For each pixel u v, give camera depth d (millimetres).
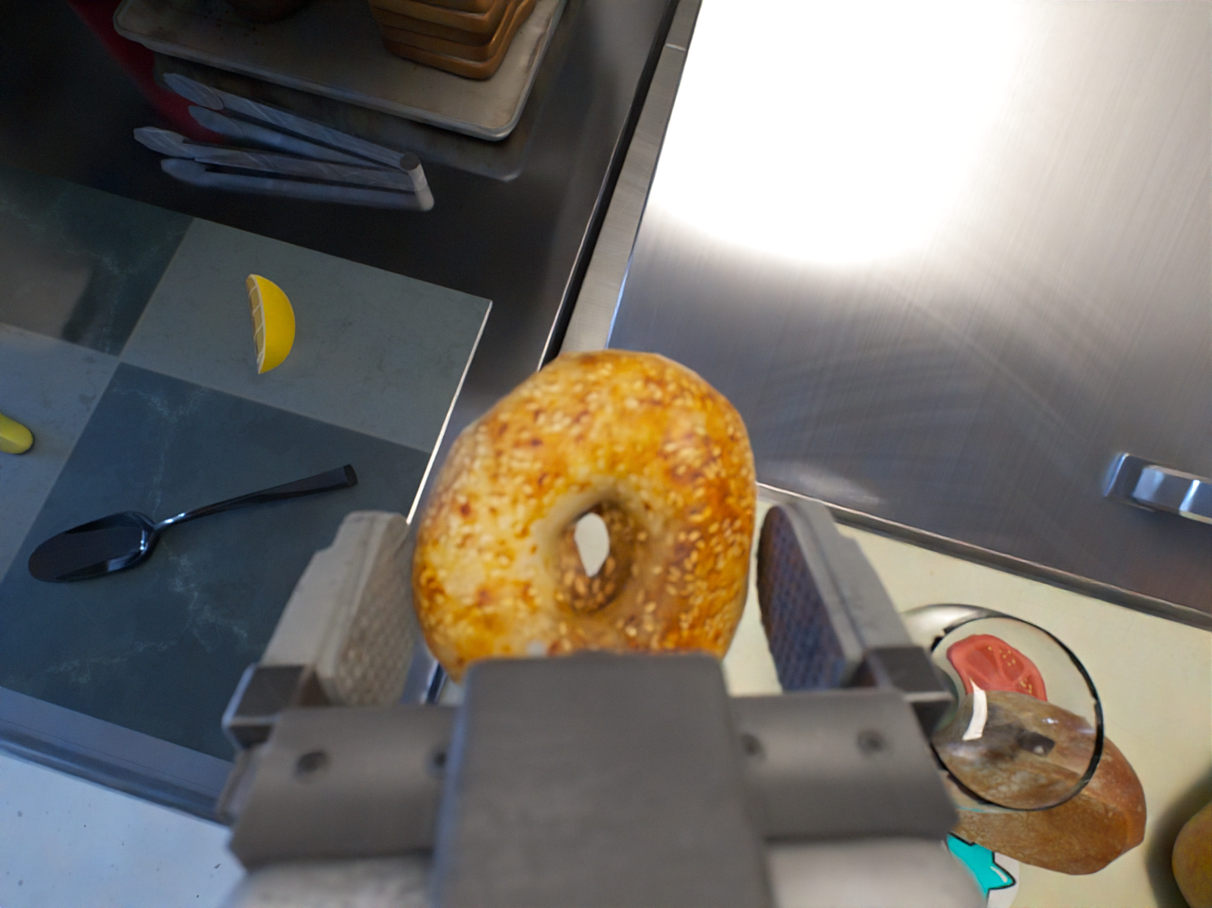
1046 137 354
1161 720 385
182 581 394
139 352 433
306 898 72
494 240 465
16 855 1154
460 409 431
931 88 356
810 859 76
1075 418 379
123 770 370
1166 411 373
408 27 471
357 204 470
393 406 427
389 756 86
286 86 496
